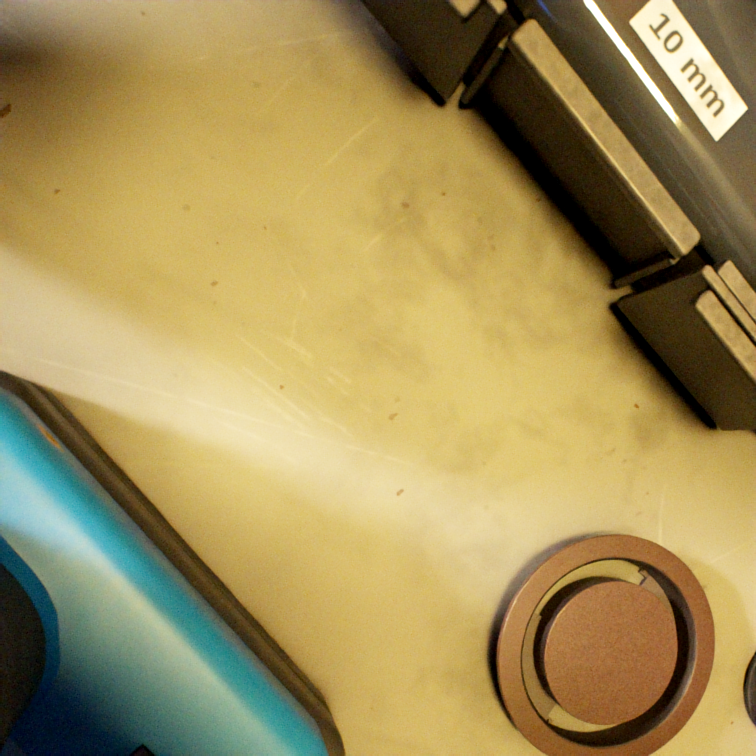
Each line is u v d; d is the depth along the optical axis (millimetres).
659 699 255
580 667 235
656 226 196
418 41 200
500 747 243
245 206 206
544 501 240
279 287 210
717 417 245
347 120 212
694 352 224
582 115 186
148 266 200
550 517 242
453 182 223
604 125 188
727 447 260
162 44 197
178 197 201
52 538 148
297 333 213
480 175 225
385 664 229
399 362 222
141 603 154
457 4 169
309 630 221
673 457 253
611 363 244
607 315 242
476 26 180
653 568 242
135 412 202
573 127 188
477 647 238
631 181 191
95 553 150
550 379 238
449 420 229
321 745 172
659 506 253
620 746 242
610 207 217
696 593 246
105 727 153
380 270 219
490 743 242
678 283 203
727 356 200
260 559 215
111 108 194
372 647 227
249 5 202
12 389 162
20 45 187
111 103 194
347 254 215
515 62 197
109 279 197
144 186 198
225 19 201
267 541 215
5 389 158
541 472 239
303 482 217
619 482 248
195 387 206
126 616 153
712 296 194
